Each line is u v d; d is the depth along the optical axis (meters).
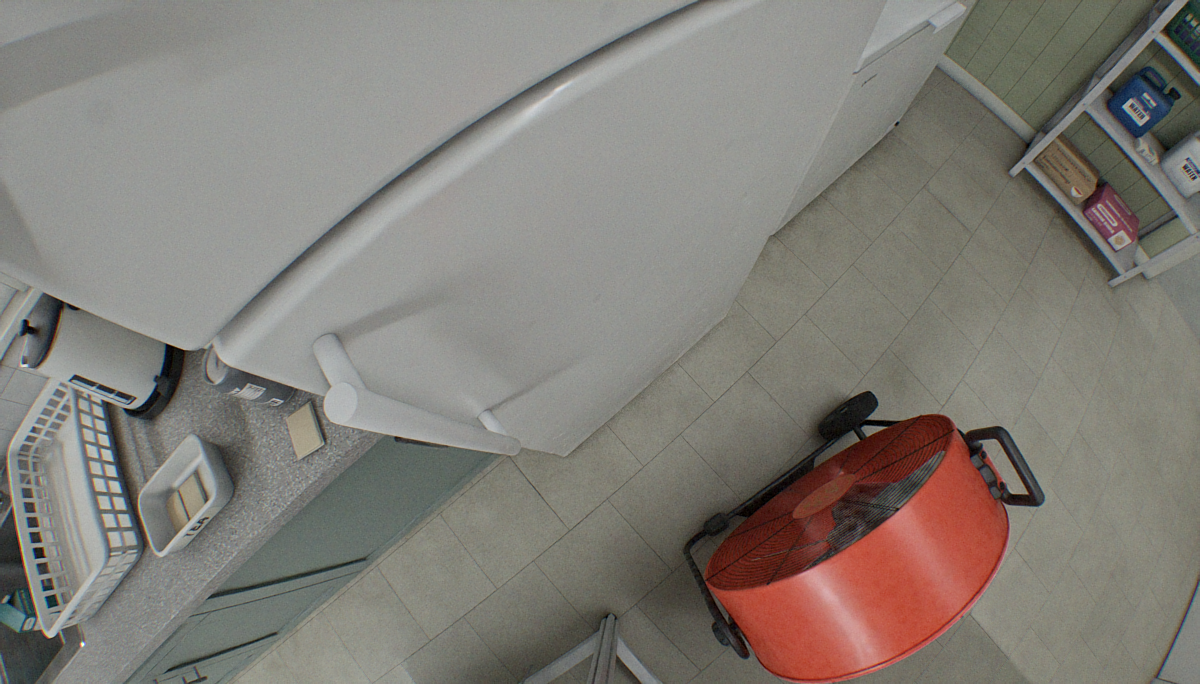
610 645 0.965
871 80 0.943
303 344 0.214
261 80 0.109
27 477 0.427
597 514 1.289
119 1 0.057
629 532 1.271
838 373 1.418
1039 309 1.482
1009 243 1.584
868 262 1.551
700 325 1.190
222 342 0.177
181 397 0.493
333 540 0.774
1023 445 1.308
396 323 0.268
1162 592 1.030
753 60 0.323
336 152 0.153
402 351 0.295
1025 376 1.393
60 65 0.053
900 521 0.586
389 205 0.201
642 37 0.236
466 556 1.245
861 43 0.444
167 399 0.483
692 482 1.317
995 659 1.060
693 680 1.116
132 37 0.066
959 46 1.769
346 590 1.194
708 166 0.430
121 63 0.068
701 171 0.428
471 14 0.148
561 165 0.270
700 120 0.346
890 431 1.050
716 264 0.781
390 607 1.183
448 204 0.225
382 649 1.134
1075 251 1.577
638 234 0.440
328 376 0.214
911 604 0.549
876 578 0.573
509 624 1.177
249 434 0.478
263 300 0.184
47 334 0.295
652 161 0.346
